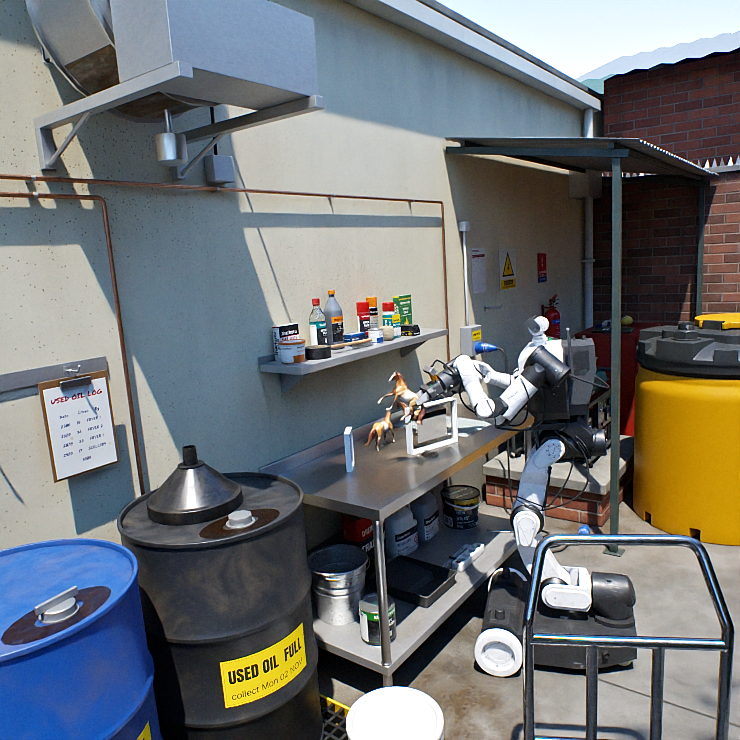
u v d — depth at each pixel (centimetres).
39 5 163.7
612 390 342.6
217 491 193.8
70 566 164.7
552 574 270.1
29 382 186.8
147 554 175.9
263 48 165.1
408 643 252.4
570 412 251.7
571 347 245.2
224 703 181.4
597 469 410.4
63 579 157.8
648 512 391.7
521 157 431.4
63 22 161.9
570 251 565.9
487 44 386.3
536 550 178.5
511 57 415.0
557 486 402.4
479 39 377.6
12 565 167.3
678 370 358.4
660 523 382.8
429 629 262.4
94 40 160.7
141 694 153.4
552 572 269.9
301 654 196.3
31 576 160.4
